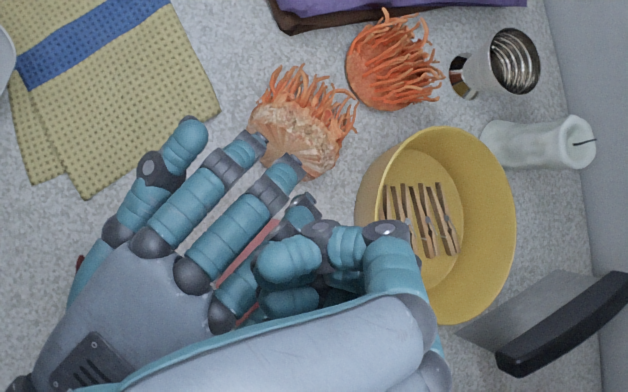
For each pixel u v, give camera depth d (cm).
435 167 45.8
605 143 47.7
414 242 44.1
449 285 44.7
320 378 8.5
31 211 36.2
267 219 21.0
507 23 48.9
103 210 37.8
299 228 22.1
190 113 39.3
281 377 8.3
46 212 36.5
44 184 36.5
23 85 35.8
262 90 41.5
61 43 36.4
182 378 8.0
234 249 20.0
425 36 37.6
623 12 41.4
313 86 38.2
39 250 36.3
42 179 36.3
